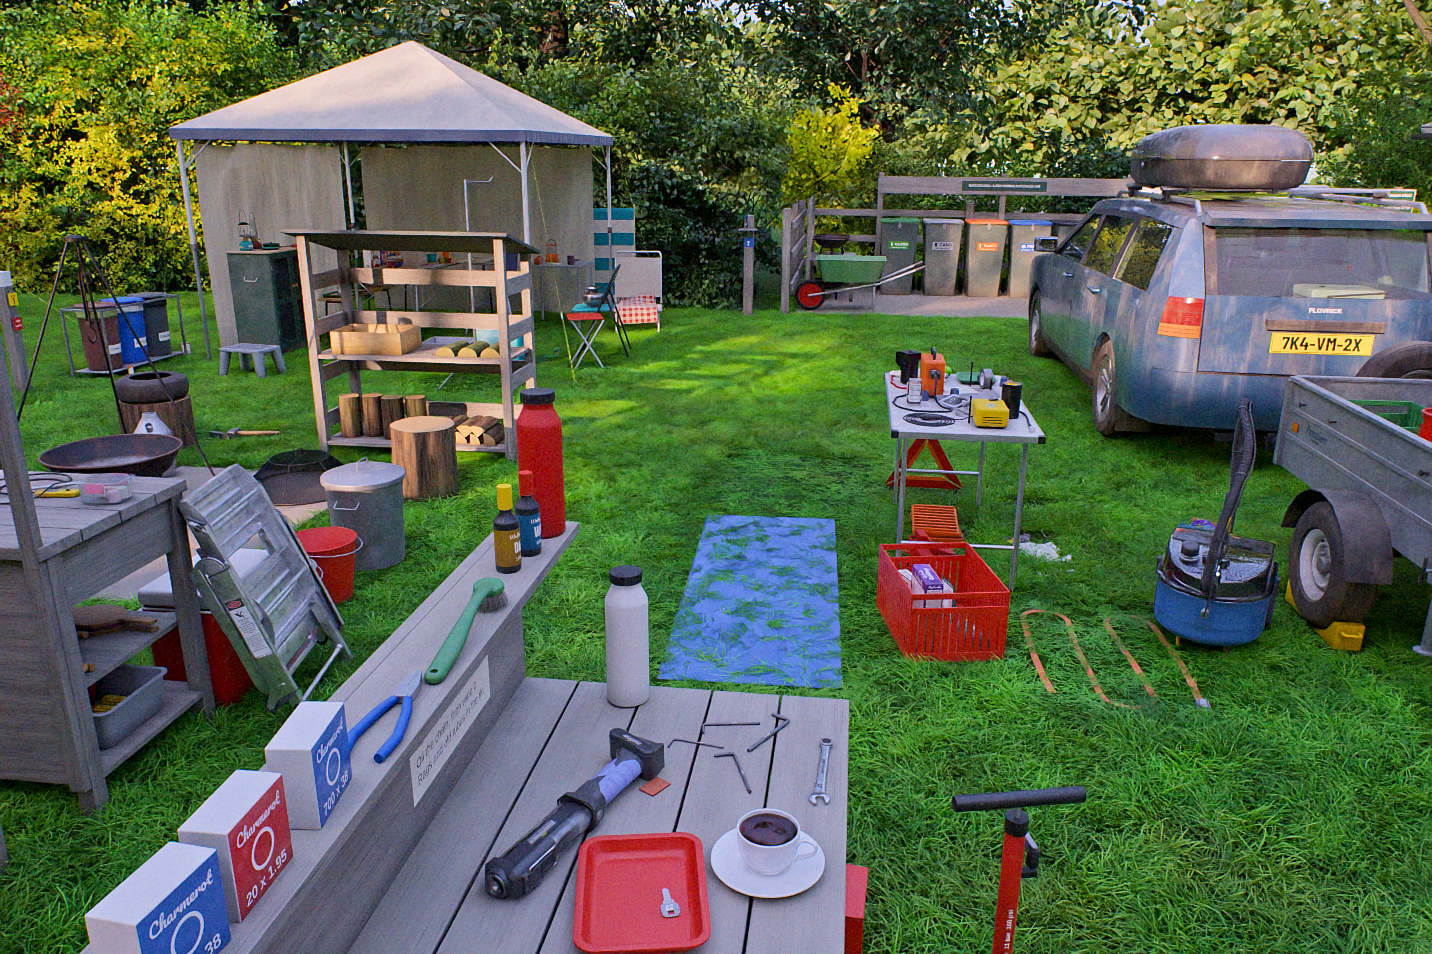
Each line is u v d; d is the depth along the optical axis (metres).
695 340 10.010
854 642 3.867
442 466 5.397
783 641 3.883
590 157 10.885
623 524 5.014
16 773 2.815
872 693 3.478
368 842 1.248
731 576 4.482
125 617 3.127
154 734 3.034
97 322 4.999
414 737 1.102
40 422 6.810
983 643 3.736
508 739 1.653
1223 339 5.673
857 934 2.015
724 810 1.478
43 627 2.622
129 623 3.144
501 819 1.454
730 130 11.561
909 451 5.573
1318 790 2.950
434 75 8.814
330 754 0.968
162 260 13.871
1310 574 4.111
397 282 6.309
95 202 13.366
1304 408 4.489
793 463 6.140
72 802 2.866
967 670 3.651
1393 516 3.722
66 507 2.861
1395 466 3.712
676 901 1.291
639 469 5.845
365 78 8.852
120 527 2.874
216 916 0.794
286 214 10.080
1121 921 2.441
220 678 3.357
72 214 13.990
